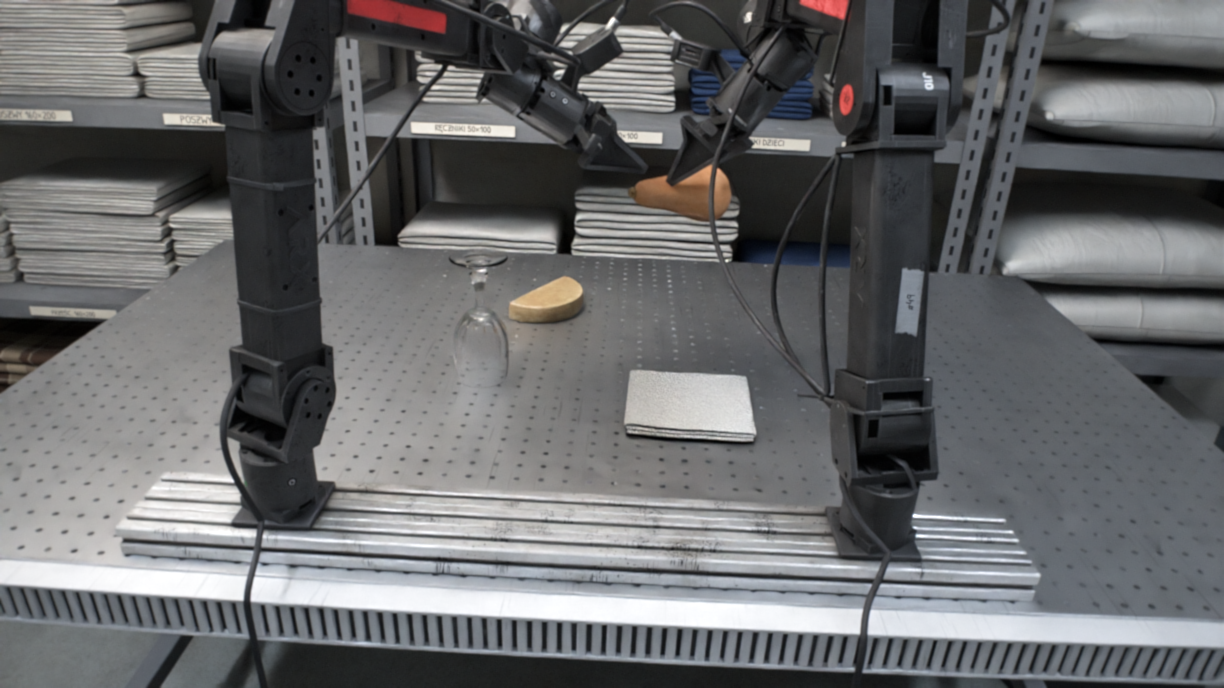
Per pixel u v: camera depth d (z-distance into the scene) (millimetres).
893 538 705
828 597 710
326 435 917
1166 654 682
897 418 680
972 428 989
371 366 1073
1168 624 694
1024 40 1468
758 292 1368
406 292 1311
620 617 684
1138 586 734
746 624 682
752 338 1199
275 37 581
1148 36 1472
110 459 856
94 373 1027
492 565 714
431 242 1804
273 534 710
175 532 709
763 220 2159
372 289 1320
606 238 1786
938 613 700
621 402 1011
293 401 688
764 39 886
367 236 1681
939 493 858
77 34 1620
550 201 2161
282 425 693
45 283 1861
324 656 1588
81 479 822
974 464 912
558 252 1883
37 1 1591
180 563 716
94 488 809
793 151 1575
